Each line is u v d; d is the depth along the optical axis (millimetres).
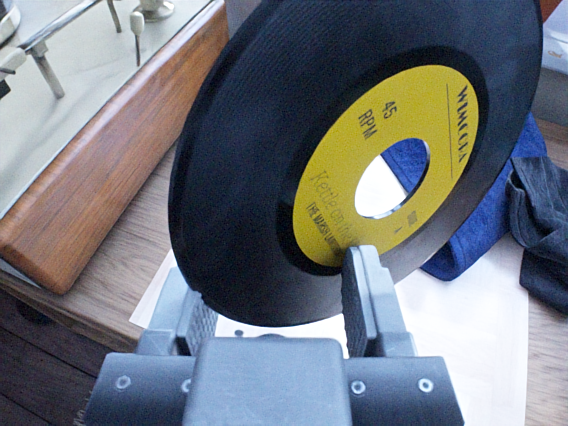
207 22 354
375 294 121
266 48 83
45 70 249
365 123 114
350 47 94
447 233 198
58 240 249
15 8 327
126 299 289
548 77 414
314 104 100
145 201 345
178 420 81
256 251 126
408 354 102
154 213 337
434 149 142
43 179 229
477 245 300
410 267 200
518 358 270
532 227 316
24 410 882
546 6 350
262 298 146
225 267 123
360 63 99
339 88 101
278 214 120
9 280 295
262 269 134
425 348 274
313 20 84
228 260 121
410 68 109
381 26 95
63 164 238
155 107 317
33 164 233
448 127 138
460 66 120
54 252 248
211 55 383
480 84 131
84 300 287
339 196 130
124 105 277
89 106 266
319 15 84
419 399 86
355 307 129
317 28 86
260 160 102
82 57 303
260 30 80
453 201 178
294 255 138
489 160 172
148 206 342
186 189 96
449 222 191
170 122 348
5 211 211
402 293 300
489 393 256
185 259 111
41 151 239
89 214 274
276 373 69
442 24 104
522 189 309
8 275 295
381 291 122
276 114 96
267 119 95
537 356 272
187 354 114
